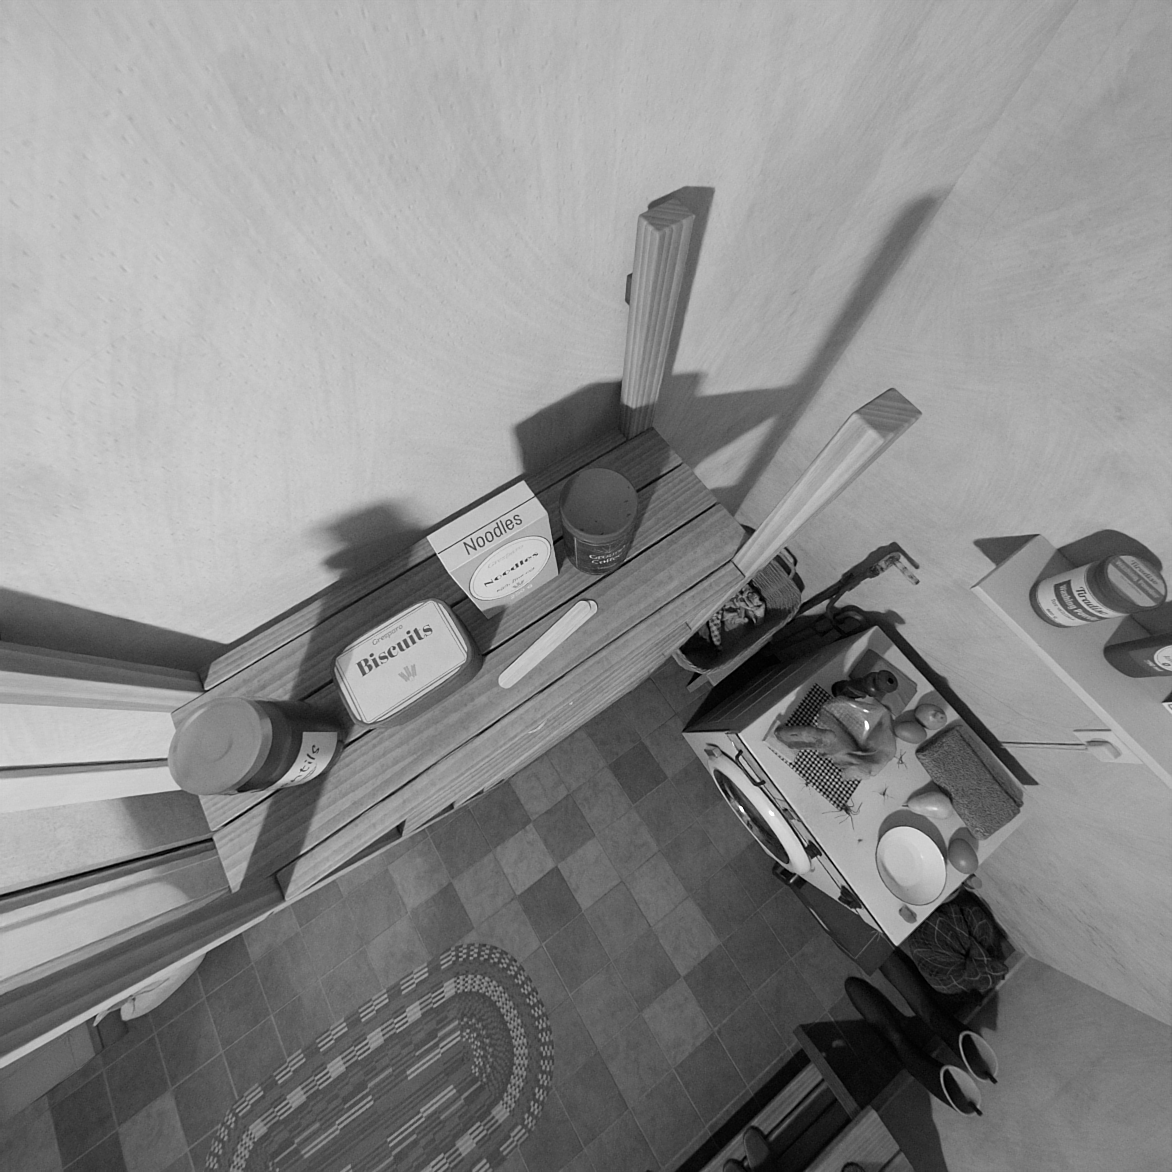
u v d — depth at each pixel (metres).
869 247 0.704
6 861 1.217
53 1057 1.556
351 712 0.466
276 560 0.500
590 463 0.640
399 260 0.327
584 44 0.286
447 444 0.510
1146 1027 1.300
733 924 1.771
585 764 1.972
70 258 0.233
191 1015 1.698
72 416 0.288
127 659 0.489
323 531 0.506
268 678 0.539
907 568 1.196
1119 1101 1.206
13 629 0.382
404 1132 1.576
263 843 0.481
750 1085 1.610
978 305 0.761
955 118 0.567
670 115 0.355
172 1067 1.647
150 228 0.242
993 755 1.175
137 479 0.343
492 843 1.876
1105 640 0.801
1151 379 0.637
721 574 0.575
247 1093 1.617
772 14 0.338
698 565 0.580
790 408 1.115
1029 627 0.811
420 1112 1.593
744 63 0.356
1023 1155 1.234
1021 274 0.694
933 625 1.226
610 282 0.458
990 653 1.119
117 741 0.598
